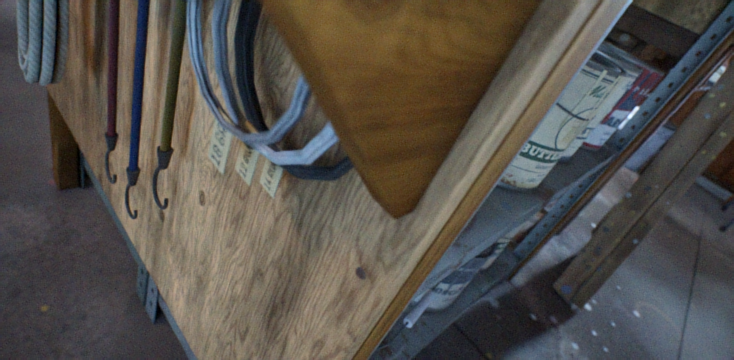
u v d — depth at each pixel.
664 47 0.929
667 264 1.778
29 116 1.013
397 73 0.104
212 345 0.392
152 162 0.408
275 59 0.239
